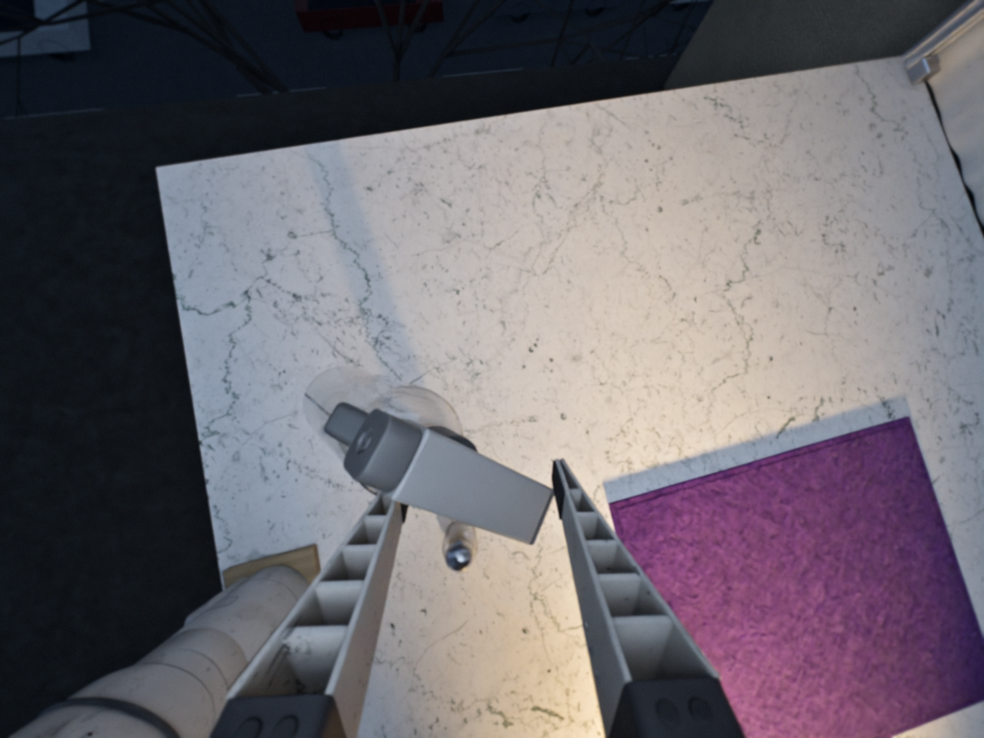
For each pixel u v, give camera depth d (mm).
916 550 581
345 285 553
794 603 554
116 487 1220
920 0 759
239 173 559
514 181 598
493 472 141
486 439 545
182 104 1390
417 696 497
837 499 579
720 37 1249
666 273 603
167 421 1257
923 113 687
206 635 337
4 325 1247
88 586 1180
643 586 108
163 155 1361
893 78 690
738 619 544
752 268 618
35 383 1234
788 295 618
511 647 515
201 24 5332
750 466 573
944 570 582
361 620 98
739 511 563
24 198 1300
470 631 513
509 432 550
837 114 670
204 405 516
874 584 569
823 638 552
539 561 532
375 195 574
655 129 632
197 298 532
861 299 629
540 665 516
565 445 555
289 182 564
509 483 146
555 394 563
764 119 654
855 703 545
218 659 323
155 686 278
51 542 1185
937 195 668
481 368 557
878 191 658
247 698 78
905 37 792
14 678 1134
